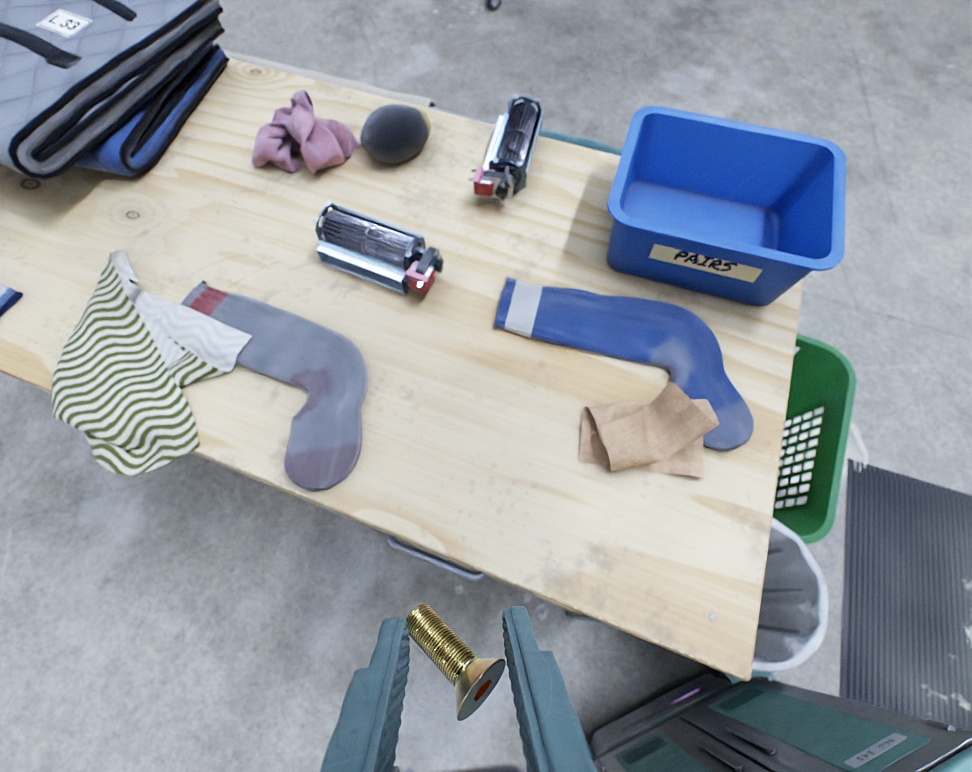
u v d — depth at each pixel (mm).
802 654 913
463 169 750
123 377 598
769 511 525
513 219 706
